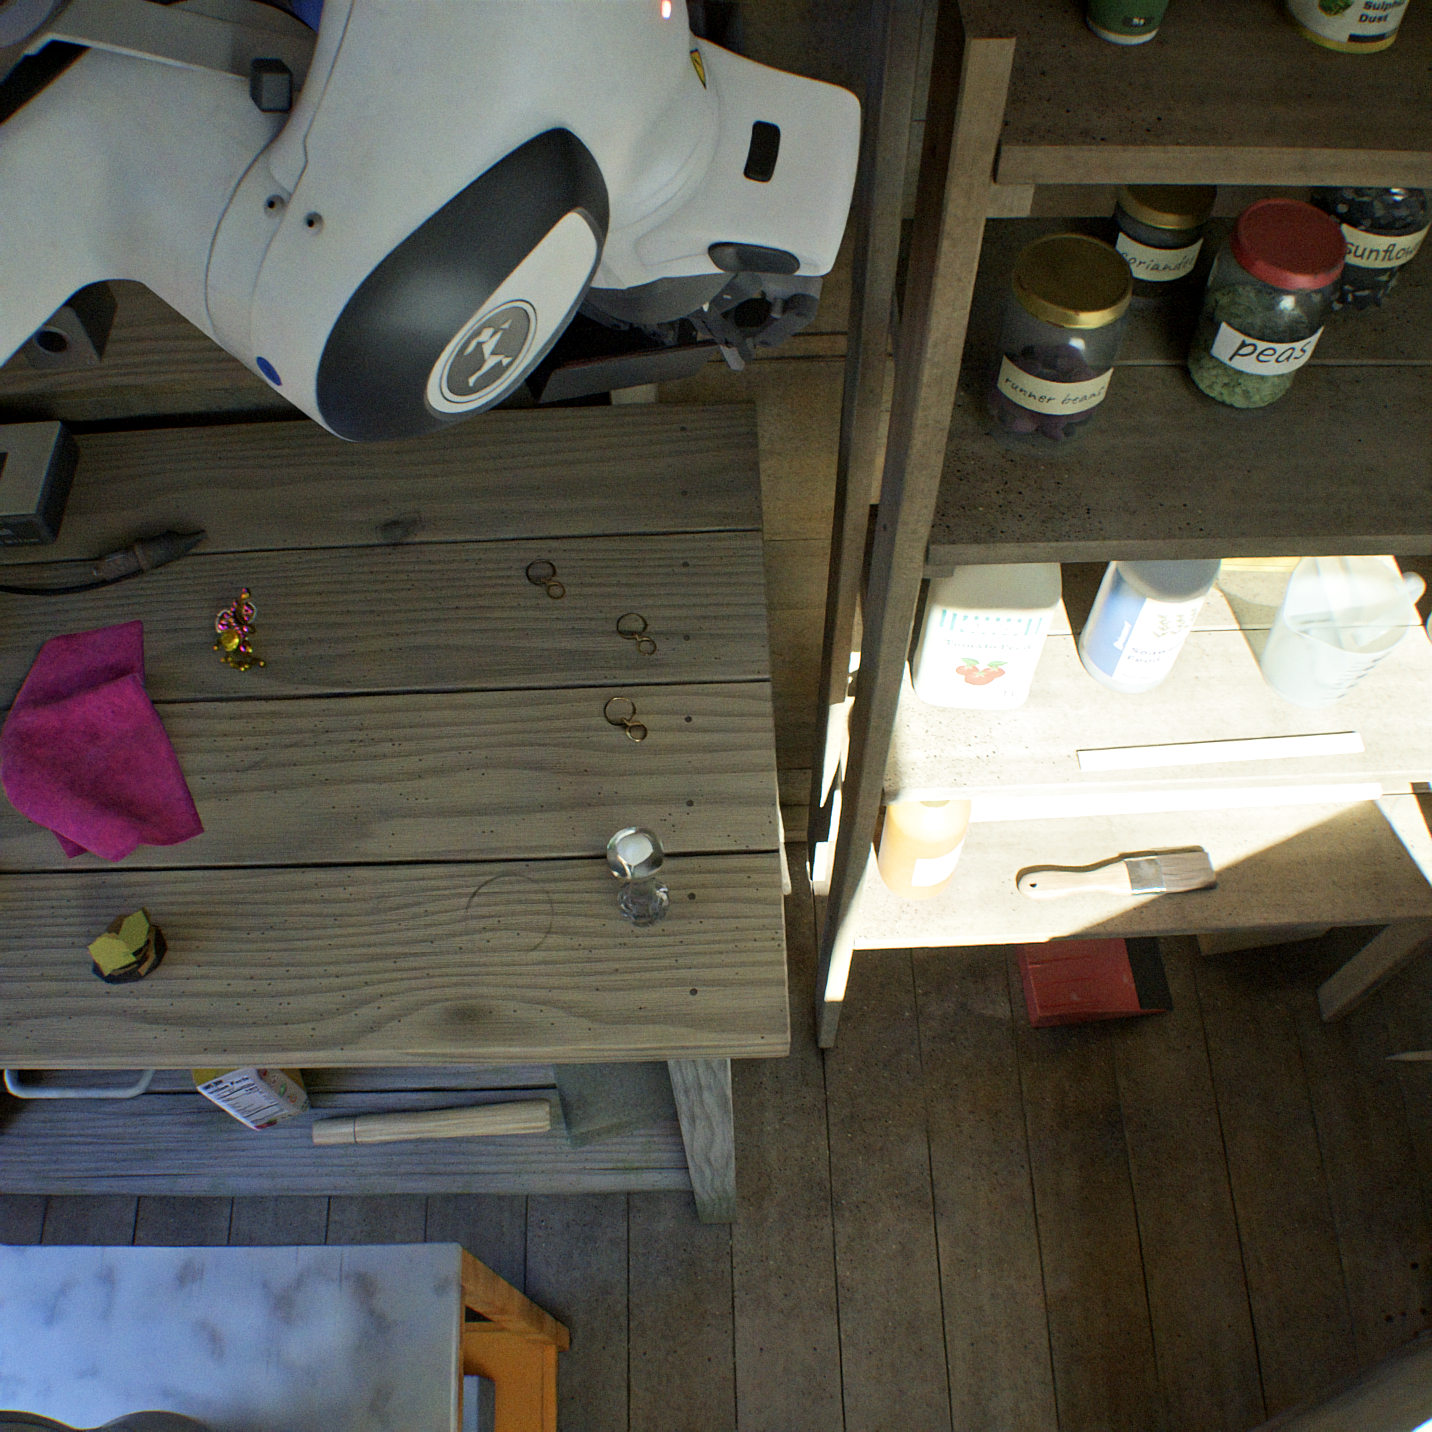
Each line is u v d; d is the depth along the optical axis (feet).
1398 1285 5.128
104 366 3.359
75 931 2.924
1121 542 2.634
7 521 3.316
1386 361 2.855
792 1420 4.980
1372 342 2.879
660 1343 5.125
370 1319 3.077
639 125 1.299
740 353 2.146
